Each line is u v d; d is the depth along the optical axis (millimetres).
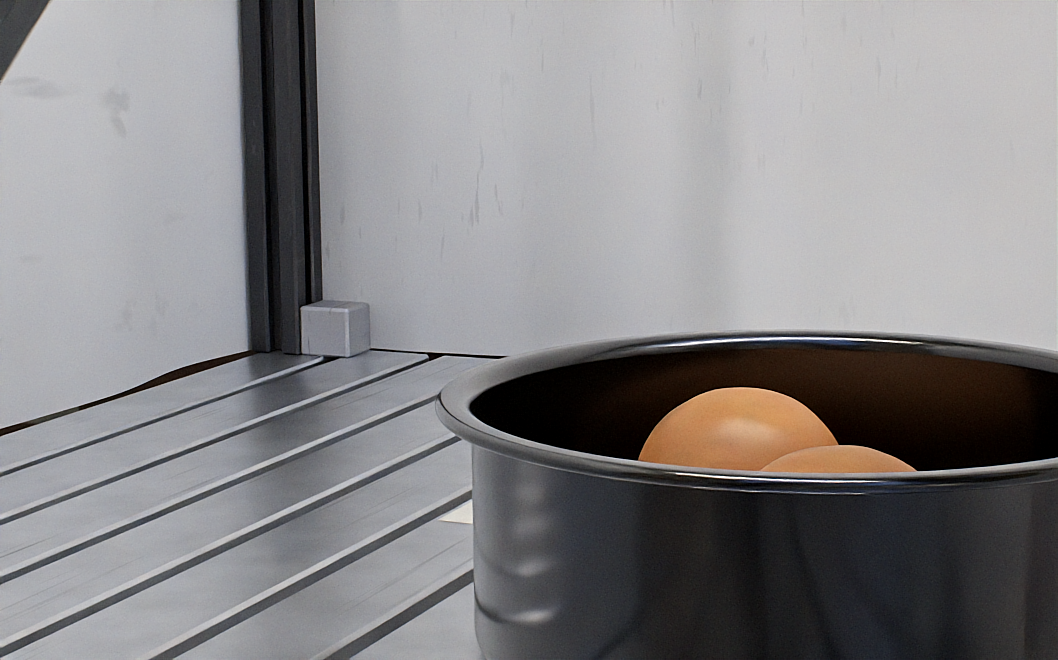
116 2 1034
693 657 554
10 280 971
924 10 1016
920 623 544
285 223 1139
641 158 1087
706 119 1070
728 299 1076
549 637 583
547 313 1126
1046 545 554
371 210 1157
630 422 727
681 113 1078
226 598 703
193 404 1027
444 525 793
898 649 545
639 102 1083
